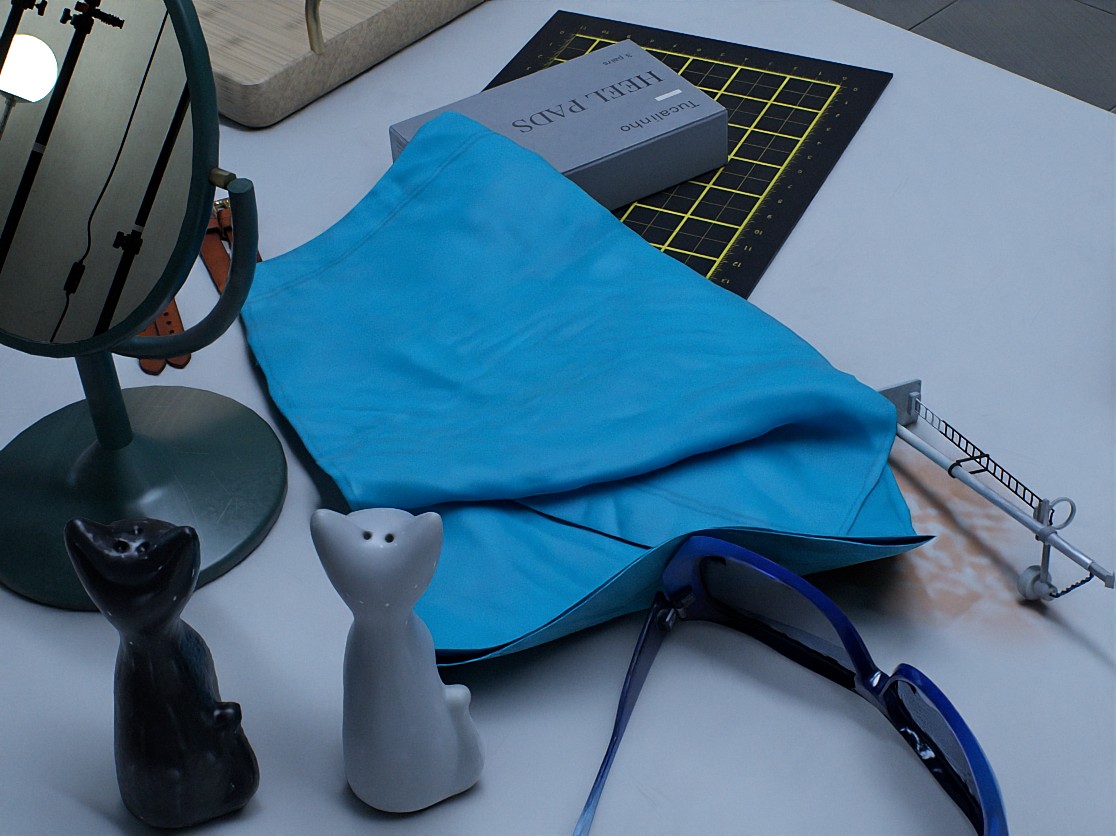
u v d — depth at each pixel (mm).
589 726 632
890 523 685
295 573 693
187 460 721
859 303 796
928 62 939
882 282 806
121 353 663
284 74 912
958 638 653
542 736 630
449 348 762
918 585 672
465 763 605
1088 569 632
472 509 696
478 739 606
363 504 687
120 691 587
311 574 692
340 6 1004
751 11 985
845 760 616
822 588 674
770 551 645
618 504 701
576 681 647
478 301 781
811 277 811
